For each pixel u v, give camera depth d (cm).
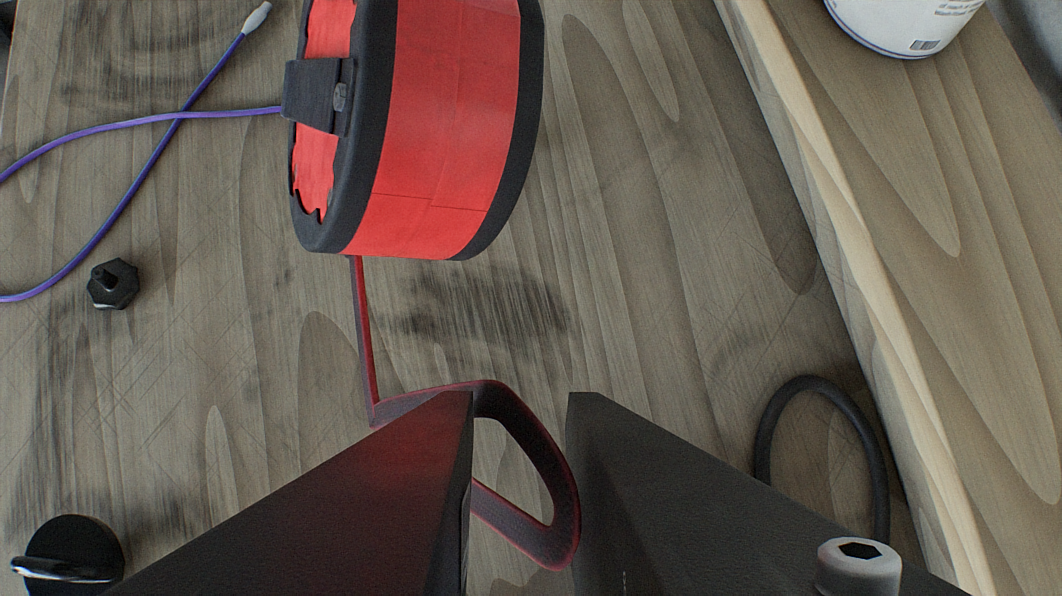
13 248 44.8
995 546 19.5
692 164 48.7
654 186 48.0
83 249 44.4
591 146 48.9
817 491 41.4
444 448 8.3
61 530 35.0
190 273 44.7
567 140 49.0
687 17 53.3
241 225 45.9
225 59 50.0
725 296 45.5
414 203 14.9
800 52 25.4
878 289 22.8
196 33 51.3
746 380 43.6
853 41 25.7
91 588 34.1
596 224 46.9
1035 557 19.4
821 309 45.4
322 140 16.0
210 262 45.0
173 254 45.1
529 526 11.0
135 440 40.9
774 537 5.6
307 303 44.3
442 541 6.2
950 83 25.3
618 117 49.8
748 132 49.8
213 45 50.9
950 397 21.0
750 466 41.8
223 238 45.6
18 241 45.0
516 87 14.8
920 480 39.3
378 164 14.0
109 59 50.3
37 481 39.7
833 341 44.7
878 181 23.6
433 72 13.8
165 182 46.9
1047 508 19.9
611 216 47.1
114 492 39.7
